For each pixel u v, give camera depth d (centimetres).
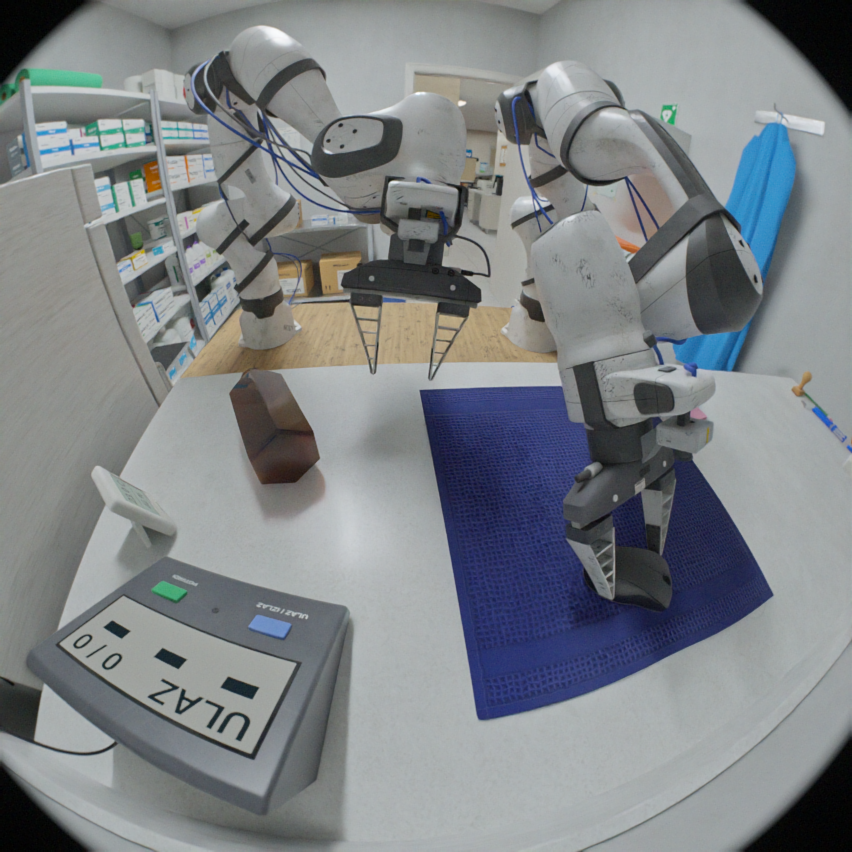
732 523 31.9
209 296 228.7
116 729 9.0
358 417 45.3
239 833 10.9
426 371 53.8
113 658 13.2
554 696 20.9
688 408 17.5
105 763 11.9
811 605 21.2
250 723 12.6
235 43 25.6
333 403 47.3
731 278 16.8
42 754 8.9
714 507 34.0
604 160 26.4
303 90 31.0
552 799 14.6
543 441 42.6
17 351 21.6
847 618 15.5
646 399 20.3
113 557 26.9
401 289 33.6
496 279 301.4
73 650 12.0
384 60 171.6
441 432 43.3
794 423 49.3
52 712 12.9
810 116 29.2
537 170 52.9
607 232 21.9
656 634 23.6
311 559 30.2
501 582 28.9
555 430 44.3
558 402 48.9
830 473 37.5
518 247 238.9
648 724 17.8
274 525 32.6
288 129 203.1
